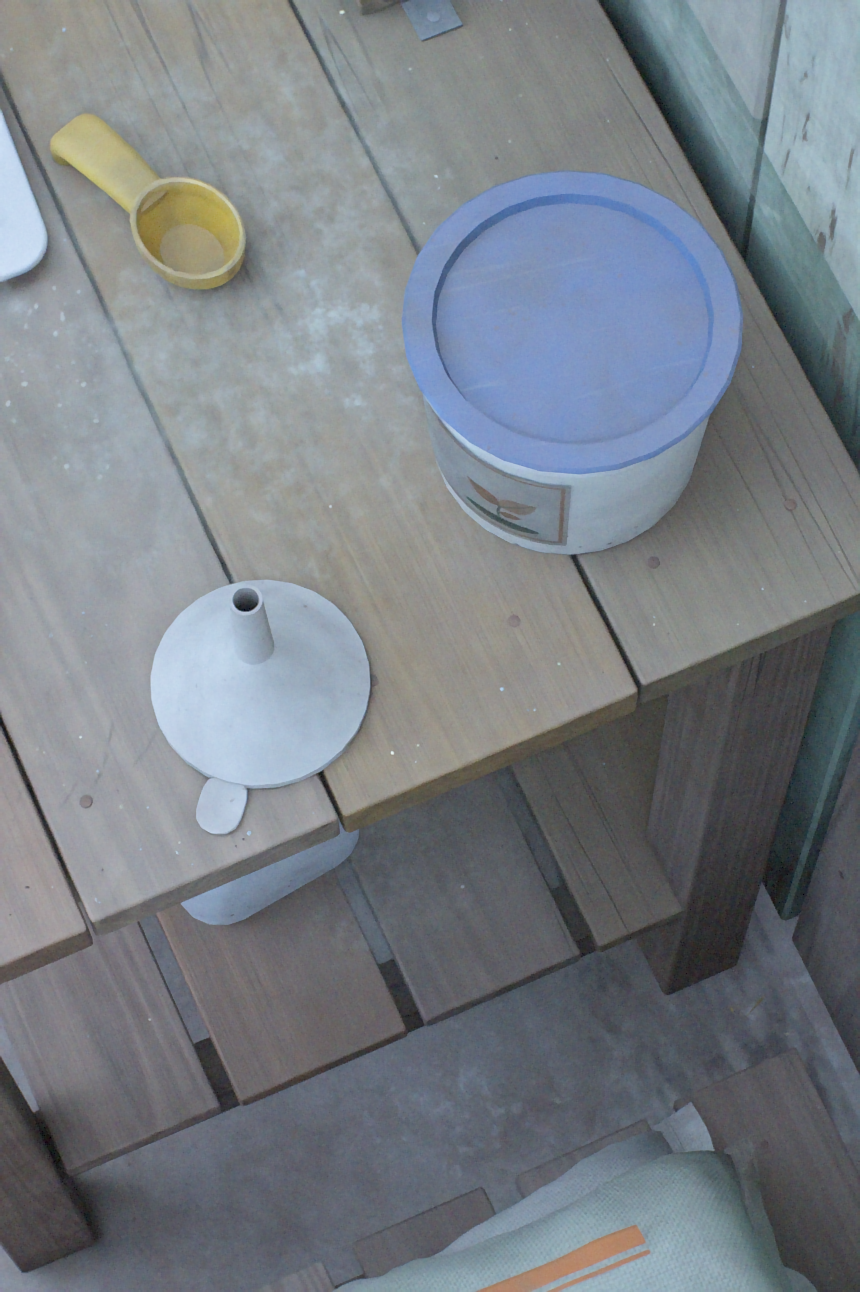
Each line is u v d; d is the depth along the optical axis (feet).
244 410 5.538
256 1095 7.119
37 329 5.593
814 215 5.332
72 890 5.513
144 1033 7.161
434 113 5.730
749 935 8.003
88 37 5.787
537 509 5.236
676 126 5.884
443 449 5.278
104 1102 7.109
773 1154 7.461
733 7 5.271
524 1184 7.442
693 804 6.657
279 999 7.186
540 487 5.137
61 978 7.203
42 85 5.755
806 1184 7.437
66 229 5.664
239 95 5.744
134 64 5.767
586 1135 7.839
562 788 7.347
